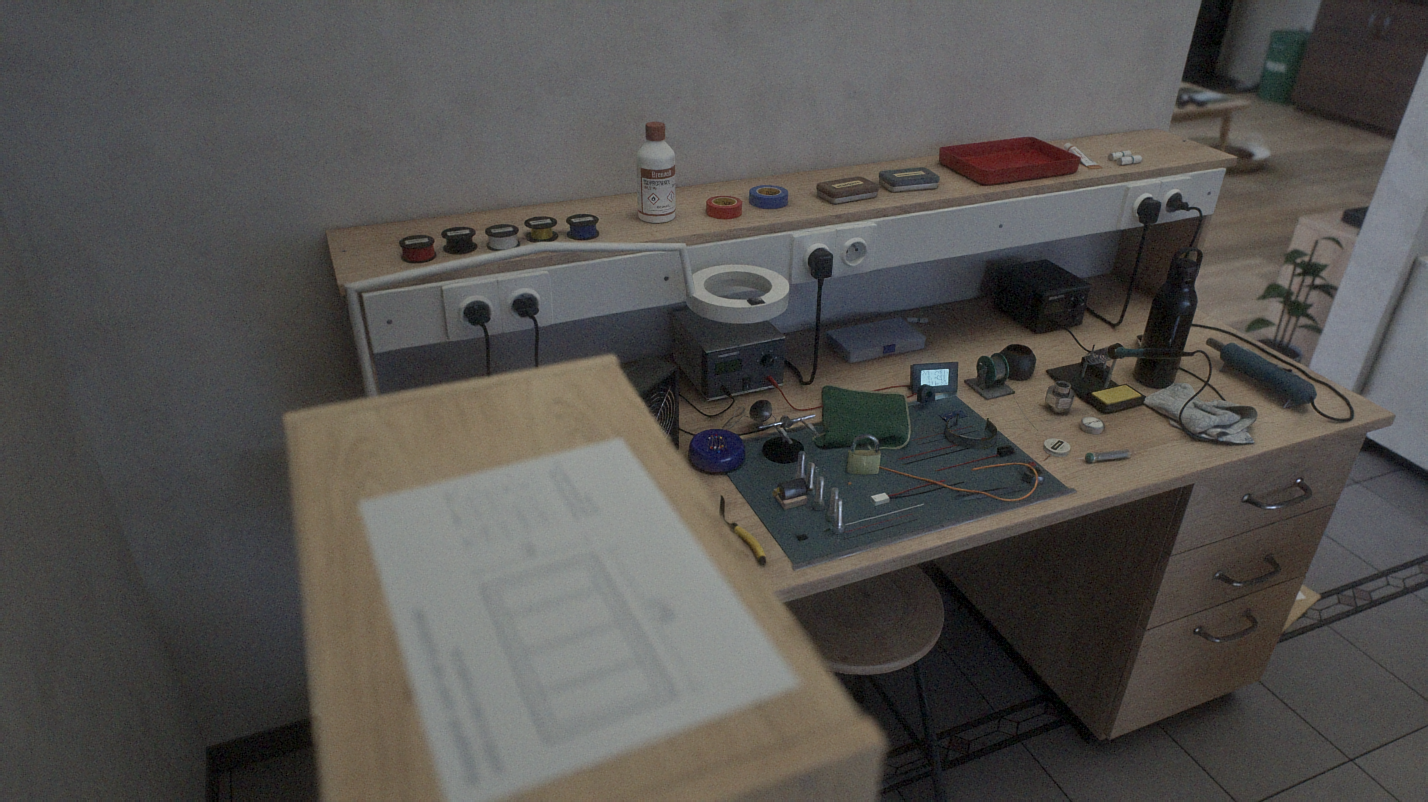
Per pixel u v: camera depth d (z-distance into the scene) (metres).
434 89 1.485
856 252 1.660
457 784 0.525
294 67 1.396
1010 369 1.812
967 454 1.607
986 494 1.496
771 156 1.768
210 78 1.361
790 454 1.576
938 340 1.955
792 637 0.624
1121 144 1.985
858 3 1.690
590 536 0.705
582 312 1.513
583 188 1.656
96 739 1.274
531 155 1.593
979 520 1.462
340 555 0.684
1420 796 1.948
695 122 1.678
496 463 0.782
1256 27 7.020
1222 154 1.939
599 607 0.643
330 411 0.844
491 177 1.585
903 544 1.411
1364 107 6.009
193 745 1.808
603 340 1.817
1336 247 3.219
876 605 1.696
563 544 0.697
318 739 0.551
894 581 1.748
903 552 1.396
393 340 1.414
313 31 1.383
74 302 1.432
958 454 1.607
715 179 1.746
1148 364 1.792
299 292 1.553
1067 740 2.050
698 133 1.690
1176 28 1.992
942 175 1.797
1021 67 1.888
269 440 1.654
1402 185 2.674
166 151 1.384
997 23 1.819
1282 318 3.452
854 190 1.656
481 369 1.746
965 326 2.010
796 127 1.759
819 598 1.708
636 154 1.664
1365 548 2.607
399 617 0.632
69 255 1.399
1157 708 1.979
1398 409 2.845
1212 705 2.138
